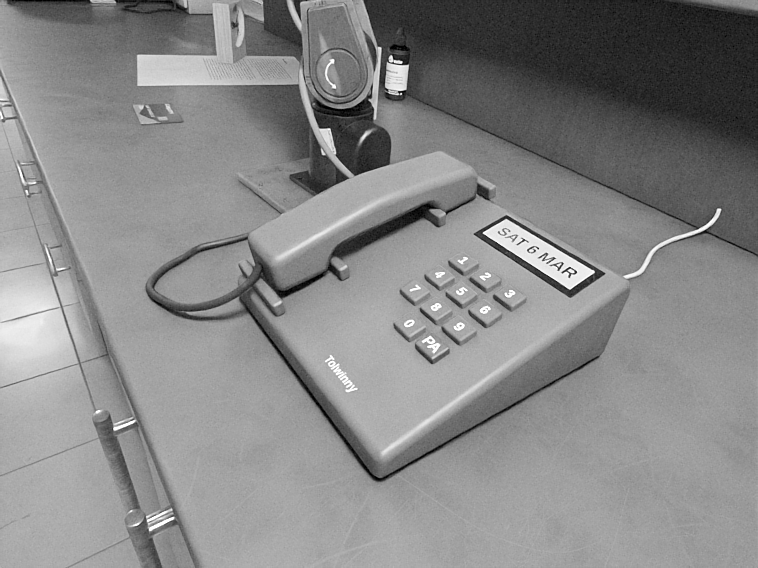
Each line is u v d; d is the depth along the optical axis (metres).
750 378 0.371
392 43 0.898
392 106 0.844
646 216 0.581
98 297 0.382
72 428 1.300
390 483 0.276
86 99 0.741
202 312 0.378
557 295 0.326
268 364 0.341
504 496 0.276
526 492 0.279
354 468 0.282
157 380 0.321
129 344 0.345
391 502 0.267
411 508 0.266
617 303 0.332
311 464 0.282
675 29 0.529
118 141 0.626
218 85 0.856
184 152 0.616
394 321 0.327
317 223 0.345
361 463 0.285
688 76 0.532
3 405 1.339
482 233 0.379
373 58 0.476
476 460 0.293
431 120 0.801
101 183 0.532
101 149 0.602
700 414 0.337
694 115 0.537
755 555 0.260
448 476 0.283
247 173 0.562
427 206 0.394
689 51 0.525
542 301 0.324
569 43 0.629
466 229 0.385
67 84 0.790
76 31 1.088
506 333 0.309
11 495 1.144
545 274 0.340
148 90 0.801
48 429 1.292
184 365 0.334
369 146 0.485
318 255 0.344
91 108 0.712
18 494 1.147
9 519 1.101
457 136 0.750
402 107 0.844
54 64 0.872
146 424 0.294
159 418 0.298
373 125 0.485
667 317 0.424
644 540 0.262
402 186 0.364
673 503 0.281
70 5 1.323
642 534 0.265
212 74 0.906
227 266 0.429
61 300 1.700
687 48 0.525
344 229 0.345
